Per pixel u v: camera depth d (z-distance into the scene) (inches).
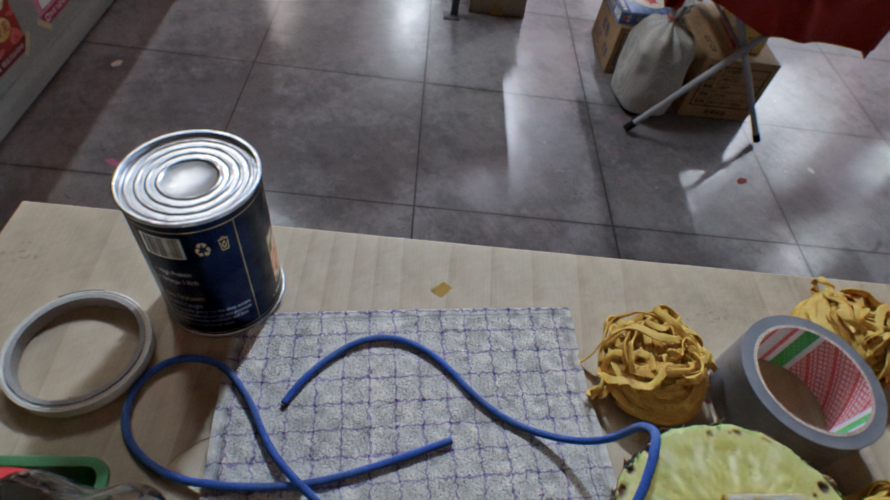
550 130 77.94
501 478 14.49
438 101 78.70
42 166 62.01
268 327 16.31
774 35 63.93
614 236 66.89
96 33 78.18
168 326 16.10
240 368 15.41
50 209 18.10
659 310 16.62
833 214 74.71
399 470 14.27
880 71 101.28
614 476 14.91
